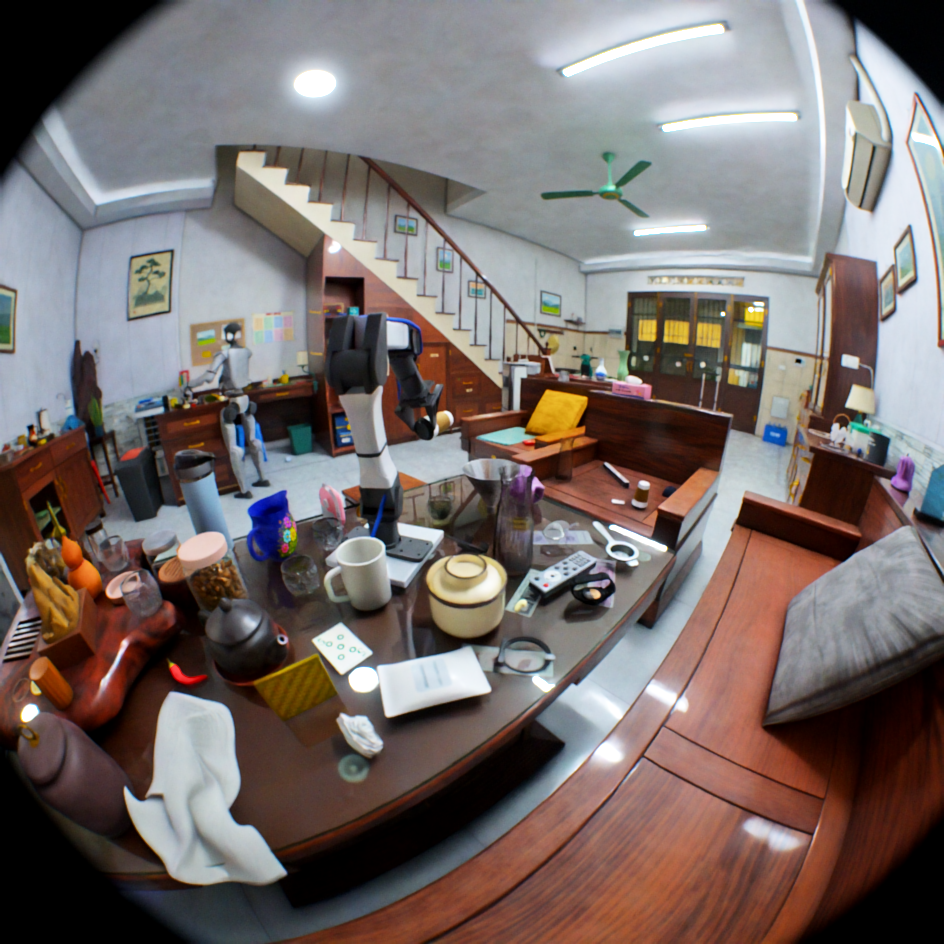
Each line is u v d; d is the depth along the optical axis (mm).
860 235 1046
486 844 416
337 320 470
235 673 298
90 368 1449
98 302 1379
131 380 1923
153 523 1530
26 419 659
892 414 845
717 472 1316
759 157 1423
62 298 914
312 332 2937
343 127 1614
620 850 219
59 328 974
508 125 1834
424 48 893
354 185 2889
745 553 899
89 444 1501
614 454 1742
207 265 2167
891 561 301
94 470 1492
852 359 1213
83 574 243
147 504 1542
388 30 682
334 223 2293
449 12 601
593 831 257
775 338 3877
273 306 2838
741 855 143
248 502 1997
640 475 1607
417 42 829
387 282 2851
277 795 186
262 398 2622
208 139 1091
